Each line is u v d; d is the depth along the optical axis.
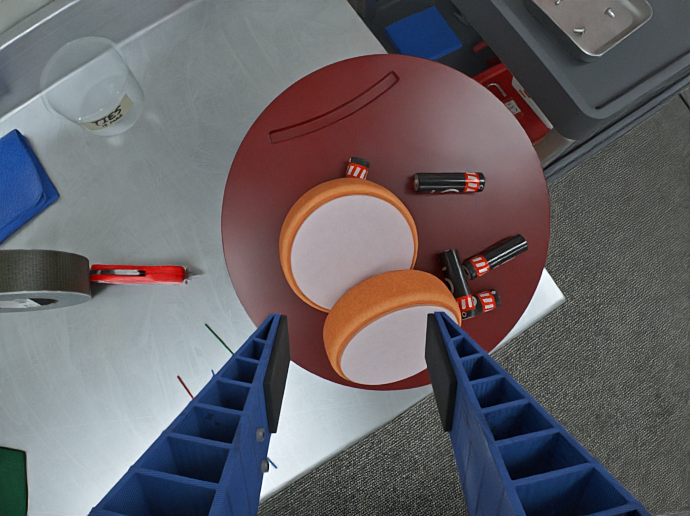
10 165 0.563
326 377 0.320
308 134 0.305
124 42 0.603
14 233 0.557
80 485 0.497
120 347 0.526
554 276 1.306
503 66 0.857
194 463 0.084
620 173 1.360
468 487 0.092
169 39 0.603
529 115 0.848
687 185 1.348
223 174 0.563
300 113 0.303
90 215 0.558
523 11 0.531
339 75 0.304
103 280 0.506
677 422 1.216
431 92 0.313
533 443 0.081
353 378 0.283
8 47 0.502
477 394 0.099
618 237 1.322
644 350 1.258
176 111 0.582
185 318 0.531
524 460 0.082
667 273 1.298
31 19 0.503
